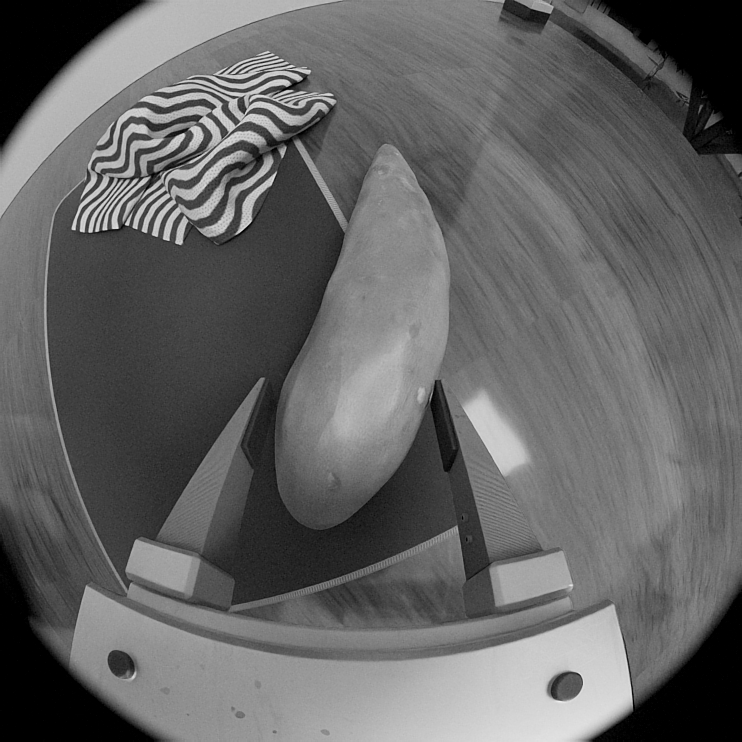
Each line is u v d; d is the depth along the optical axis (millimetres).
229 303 147
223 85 141
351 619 131
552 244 160
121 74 160
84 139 172
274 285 149
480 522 62
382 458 96
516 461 144
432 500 138
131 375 141
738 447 147
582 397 149
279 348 145
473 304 153
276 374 143
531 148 171
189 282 148
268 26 197
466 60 187
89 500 129
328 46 186
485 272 155
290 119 134
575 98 189
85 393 138
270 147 146
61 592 115
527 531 58
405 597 133
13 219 160
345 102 171
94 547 127
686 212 177
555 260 158
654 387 151
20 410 136
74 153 170
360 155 164
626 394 150
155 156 123
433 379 106
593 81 202
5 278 150
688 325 159
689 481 143
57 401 136
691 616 121
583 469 144
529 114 177
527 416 147
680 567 132
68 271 148
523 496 142
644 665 114
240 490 79
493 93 179
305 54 183
